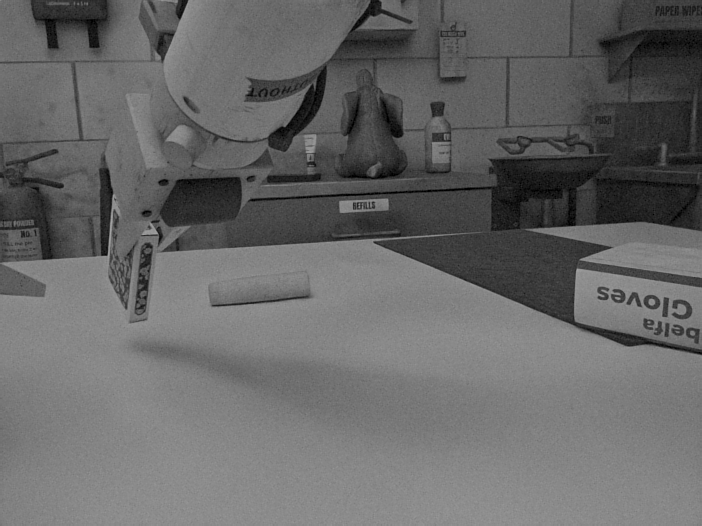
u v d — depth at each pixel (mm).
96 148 1651
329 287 825
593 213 1956
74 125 1631
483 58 1806
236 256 1104
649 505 307
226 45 287
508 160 1530
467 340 579
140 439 400
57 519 314
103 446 392
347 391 467
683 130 1950
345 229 1344
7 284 432
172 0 1624
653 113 1921
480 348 555
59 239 1673
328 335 611
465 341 576
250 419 424
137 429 415
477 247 1078
